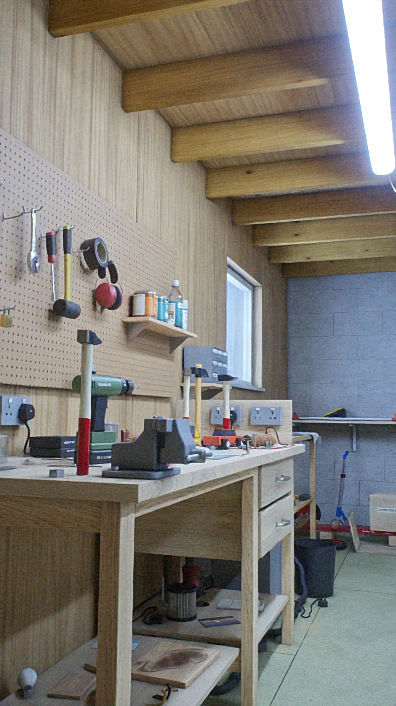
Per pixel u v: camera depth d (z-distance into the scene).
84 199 2.467
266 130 3.277
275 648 2.960
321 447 6.232
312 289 6.402
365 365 6.176
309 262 6.191
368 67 2.342
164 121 3.354
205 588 3.059
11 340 2.005
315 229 4.982
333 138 3.166
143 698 1.915
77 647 2.412
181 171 3.587
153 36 2.614
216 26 2.542
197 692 1.960
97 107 2.643
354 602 3.710
